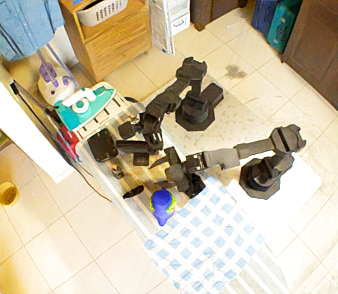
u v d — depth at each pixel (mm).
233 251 1100
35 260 1948
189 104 1456
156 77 2545
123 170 1251
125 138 954
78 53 2377
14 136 1515
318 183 1366
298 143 968
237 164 928
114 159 1272
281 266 1882
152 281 1885
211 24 2799
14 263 1933
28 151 1694
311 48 2129
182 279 1064
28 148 1675
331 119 2333
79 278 1898
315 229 1971
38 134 1652
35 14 1563
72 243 2000
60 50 2411
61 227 2048
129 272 1913
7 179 2208
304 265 1870
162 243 1124
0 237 2014
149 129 943
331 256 1875
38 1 1498
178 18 2559
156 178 1232
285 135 981
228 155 929
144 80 2536
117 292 1857
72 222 2062
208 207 1175
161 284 1875
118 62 2428
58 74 2360
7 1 1351
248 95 2444
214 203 1181
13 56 1677
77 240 2009
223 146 1464
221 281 1055
